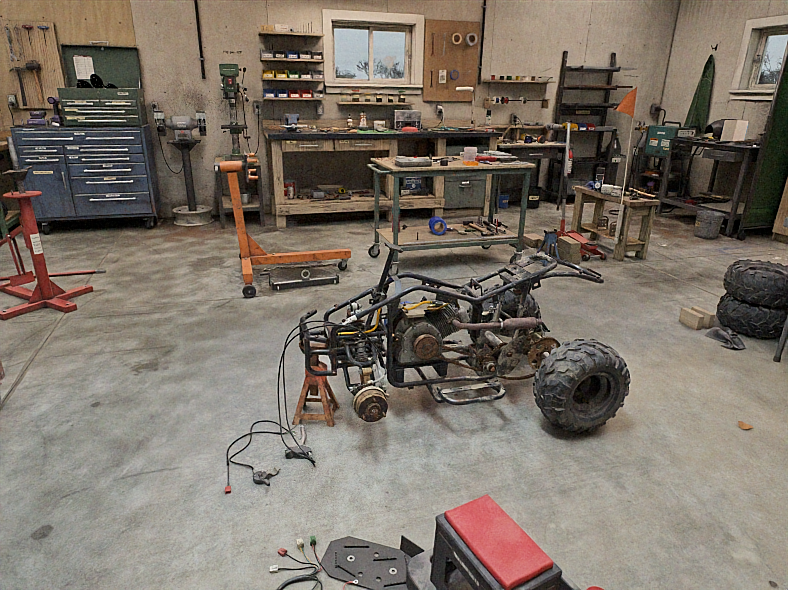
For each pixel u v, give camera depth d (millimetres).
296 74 5225
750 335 3055
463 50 5775
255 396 2372
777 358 2745
